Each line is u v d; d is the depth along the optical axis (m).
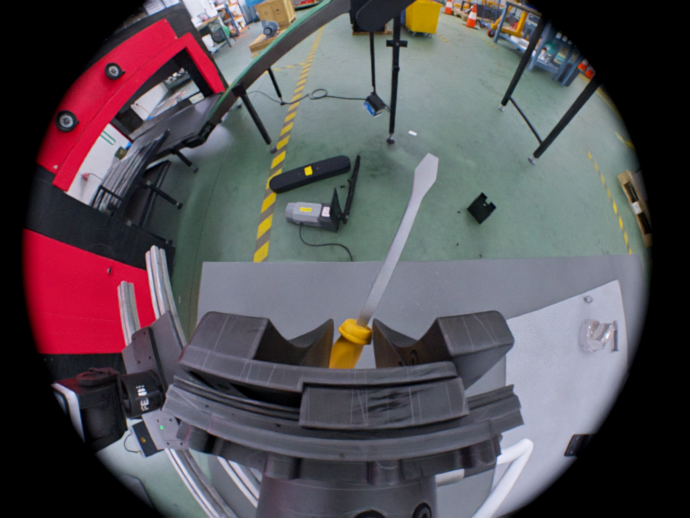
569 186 0.824
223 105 0.781
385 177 0.994
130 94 0.482
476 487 0.126
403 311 0.228
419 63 1.371
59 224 0.306
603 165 0.808
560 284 0.195
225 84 1.226
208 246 1.023
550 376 0.157
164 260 0.291
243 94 0.715
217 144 1.297
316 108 1.243
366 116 1.153
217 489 0.162
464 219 0.877
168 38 0.532
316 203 0.998
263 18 2.251
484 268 0.226
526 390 0.162
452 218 0.887
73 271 0.361
